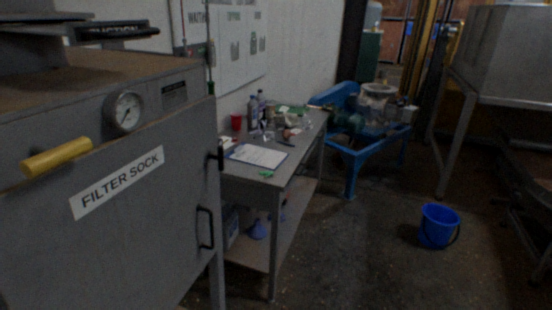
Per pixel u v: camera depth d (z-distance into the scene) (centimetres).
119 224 52.5
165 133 59.7
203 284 197.5
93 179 45.7
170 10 135.7
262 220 227.3
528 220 243.3
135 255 58.0
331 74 617.2
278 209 154.9
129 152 51.6
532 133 273.9
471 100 247.8
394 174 335.7
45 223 39.9
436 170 347.0
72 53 74.3
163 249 66.4
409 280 204.8
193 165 71.6
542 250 212.8
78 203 44.0
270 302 186.2
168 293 71.7
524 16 213.3
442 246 227.8
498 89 236.2
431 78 386.0
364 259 220.8
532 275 203.2
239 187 158.8
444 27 359.0
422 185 316.4
